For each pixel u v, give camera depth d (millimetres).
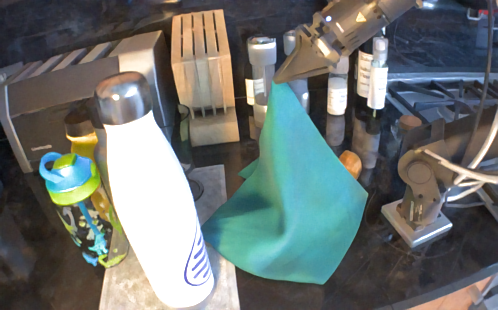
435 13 755
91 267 437
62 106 565
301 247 445
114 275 421
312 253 436
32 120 569
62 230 503
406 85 794
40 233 497
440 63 848
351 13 314
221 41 614
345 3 316
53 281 413
